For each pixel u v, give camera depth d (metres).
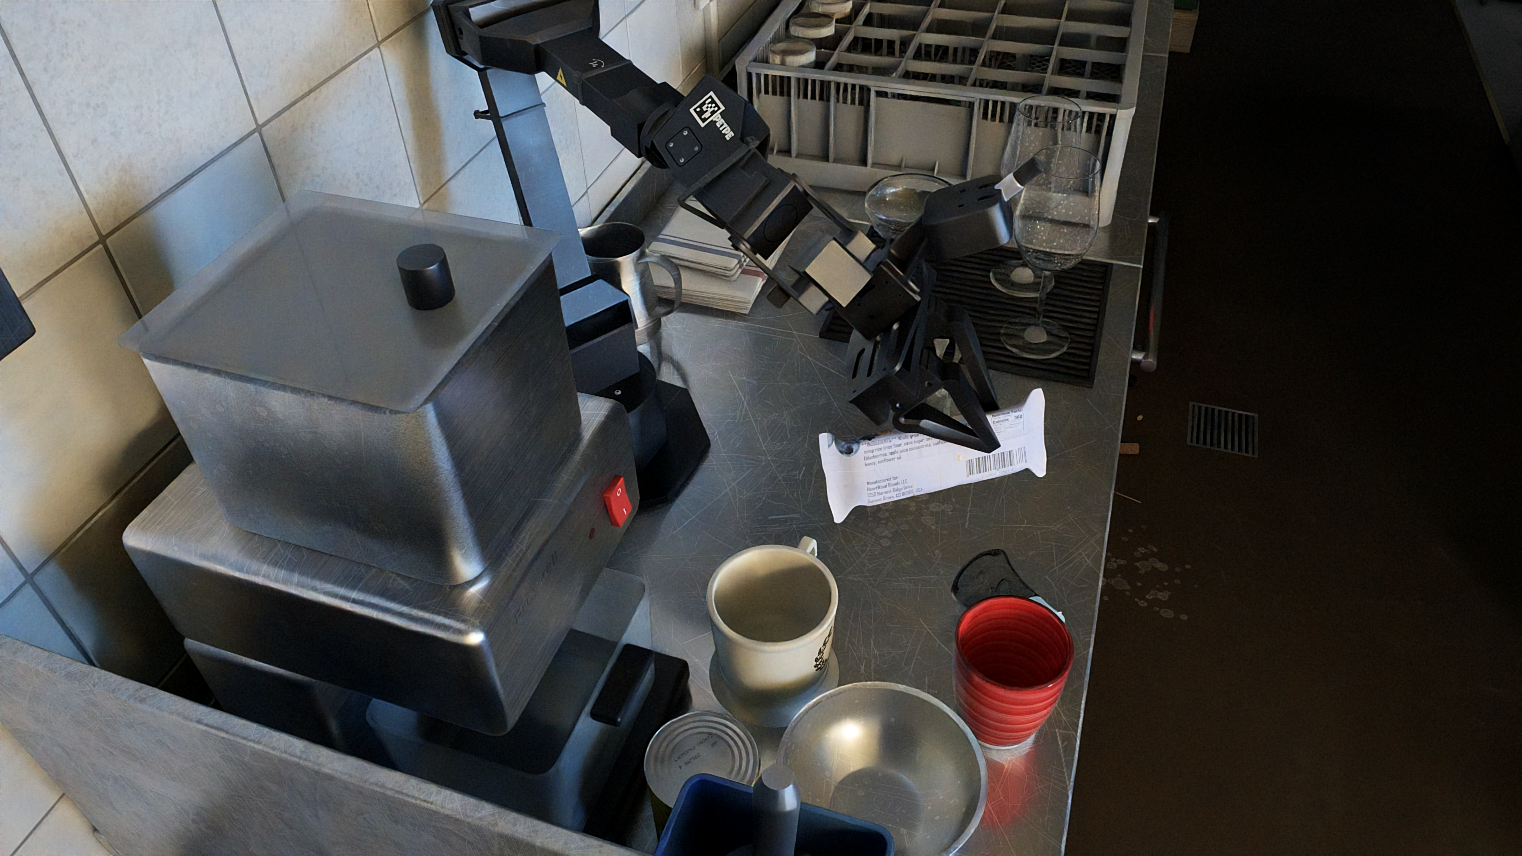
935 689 0.861
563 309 0.959
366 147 0.867
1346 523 2.168
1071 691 0.856
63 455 0.650
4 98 0.568
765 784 0.525
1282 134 3.394
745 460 1.063
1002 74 1.381
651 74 1.371
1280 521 2.178
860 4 1.568
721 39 1.587
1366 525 2.162
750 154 0.652
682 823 0.595
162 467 0.729
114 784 0.622
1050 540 0.974
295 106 0.782
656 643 0.903
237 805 0.567
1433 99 3.557
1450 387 2.469
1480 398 2.437
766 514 1.008
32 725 0.602
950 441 0.693
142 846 0.695
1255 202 3.092
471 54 0.787
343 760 0.492
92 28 0.610
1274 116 3.486
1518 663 1.904
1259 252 2.901
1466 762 1.764
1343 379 2.500
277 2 0.742
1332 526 2.163
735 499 1.024
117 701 0.524
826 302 0.646
